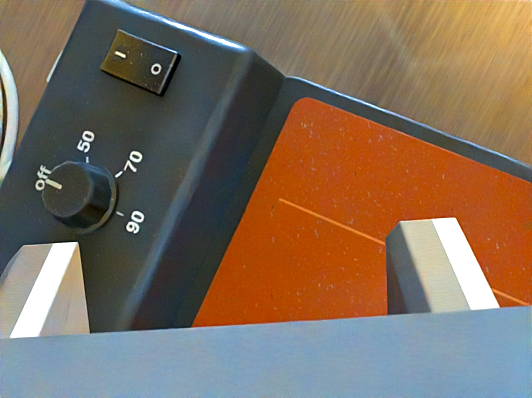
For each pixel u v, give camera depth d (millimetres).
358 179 416
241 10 459
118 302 416
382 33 434
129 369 112
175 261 422
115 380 110
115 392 108
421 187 406
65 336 118
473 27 420
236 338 115
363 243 410
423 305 148
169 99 424
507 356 107
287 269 420
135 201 421
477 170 399
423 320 114
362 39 436
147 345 115
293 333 115
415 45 428
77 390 109
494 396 102
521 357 107
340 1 443
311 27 446
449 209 400
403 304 156
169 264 420
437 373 106
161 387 108
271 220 426
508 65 412
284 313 417
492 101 412
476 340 110
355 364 109
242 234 429
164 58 424
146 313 420
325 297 412
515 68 411
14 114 487
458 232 170
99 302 419
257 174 434
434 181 404
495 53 415
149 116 426
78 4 490
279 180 427
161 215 416
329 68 439
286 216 424
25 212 438
